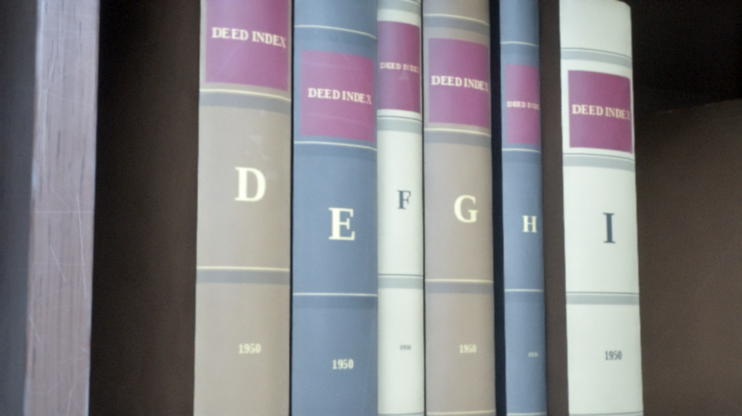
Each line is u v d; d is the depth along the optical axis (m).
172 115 0.475
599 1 0.546
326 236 0.466
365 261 0.475
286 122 0.464
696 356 0.720
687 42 0.795
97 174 0.569
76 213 0.381
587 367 0.520
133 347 0.502
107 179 0.553
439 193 0.512
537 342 0.523
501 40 0.537
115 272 0.532
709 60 0.848
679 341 0.730
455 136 0.517
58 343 0.374
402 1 0.508
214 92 0.447
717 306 0.713
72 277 0.378
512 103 0.532
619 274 0.534
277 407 0.446
